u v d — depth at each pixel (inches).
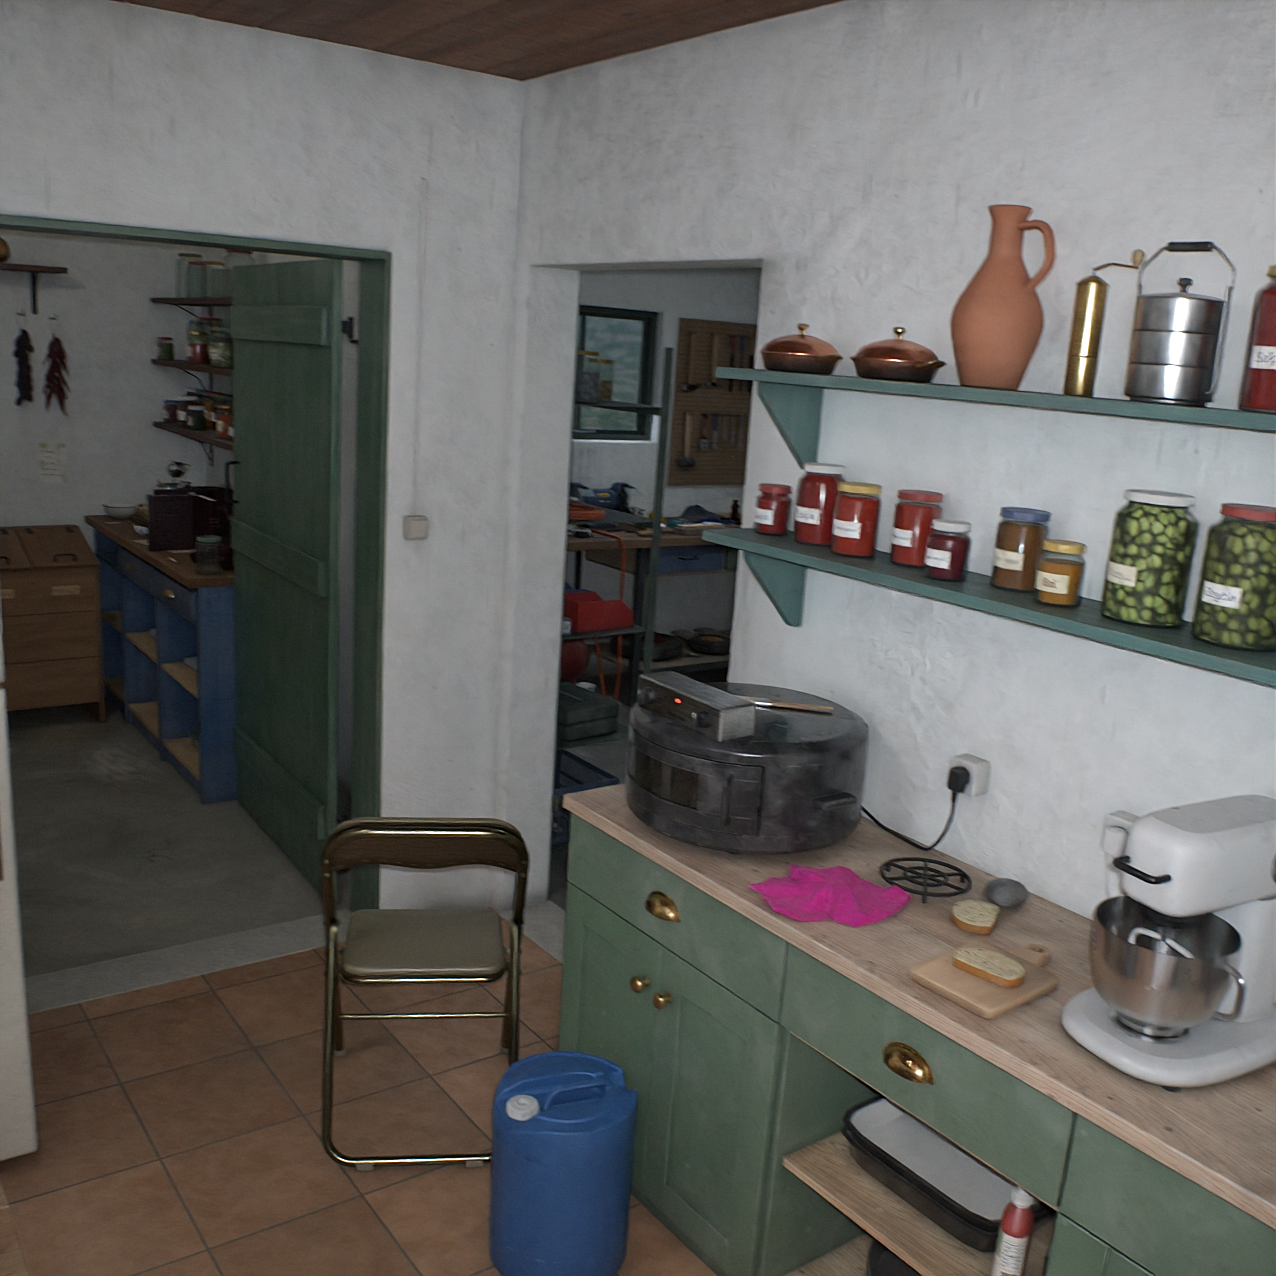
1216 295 74.21
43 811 176.08
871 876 89.99
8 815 93.92
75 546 213.26
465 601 144.52
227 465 169.26
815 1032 81.12
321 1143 108.11
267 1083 116.25
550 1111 90.74
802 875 87.27
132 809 179.36
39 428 215.63
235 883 158.02
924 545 90.31
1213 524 75.71
